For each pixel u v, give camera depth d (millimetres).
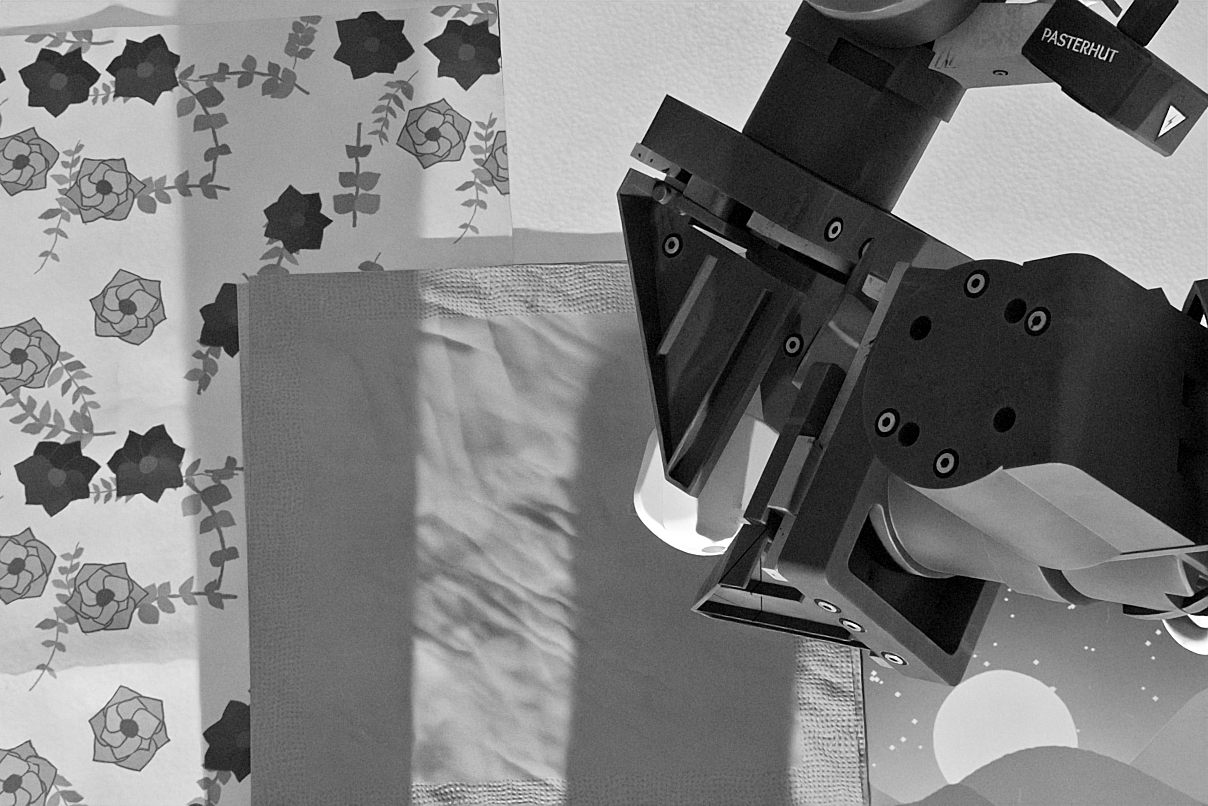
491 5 1203
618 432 1134
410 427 1132
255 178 1172
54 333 1146
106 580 1109
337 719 1089
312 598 1105
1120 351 692
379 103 1186
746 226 936
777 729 1089
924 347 710
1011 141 1187
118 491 1122
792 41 926
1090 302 686
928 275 817
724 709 1092
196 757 1086
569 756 1085
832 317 857
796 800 1080
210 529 1119
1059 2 869
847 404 811
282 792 1079
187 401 1137
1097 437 679
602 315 1152
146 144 1176
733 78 1194
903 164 920
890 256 916
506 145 1180
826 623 859
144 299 1152
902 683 1100
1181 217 1176
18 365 1141
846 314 850
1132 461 689
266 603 1104
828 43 907
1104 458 680
